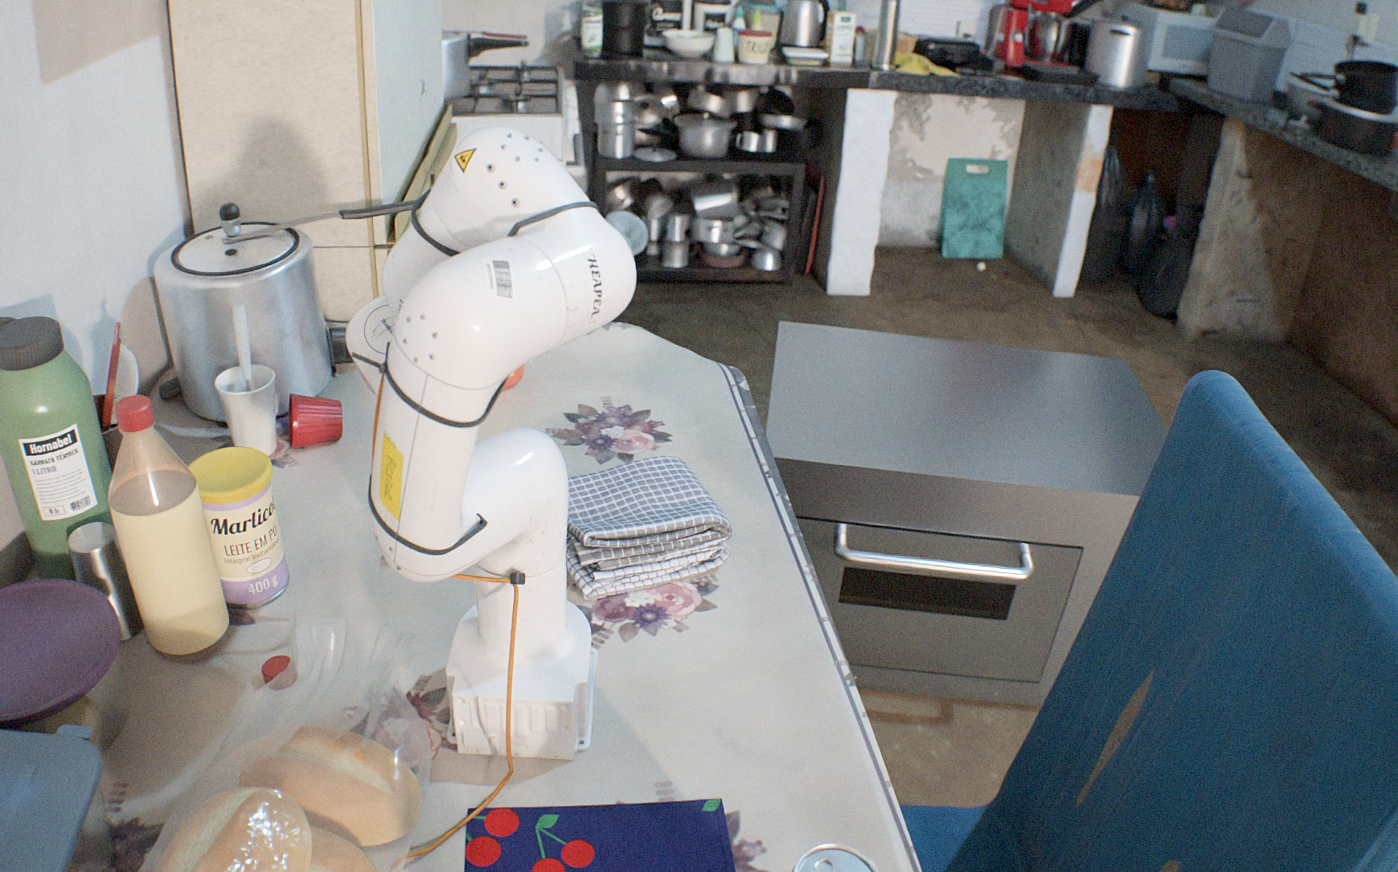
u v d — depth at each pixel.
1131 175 4.359
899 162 4.265
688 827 0.756
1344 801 0.547
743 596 1.026
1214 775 0.722
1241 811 0.668
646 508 1.049
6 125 0.914
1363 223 3.230
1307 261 3.546
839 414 1.912
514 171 0.640
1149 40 3.608
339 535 1.080
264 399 1.176
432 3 2.004
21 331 0.845
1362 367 3.251
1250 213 3.425
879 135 3.617
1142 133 4.291
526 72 3.193
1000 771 1.765
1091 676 0.984
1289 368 3.475
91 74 1.112
